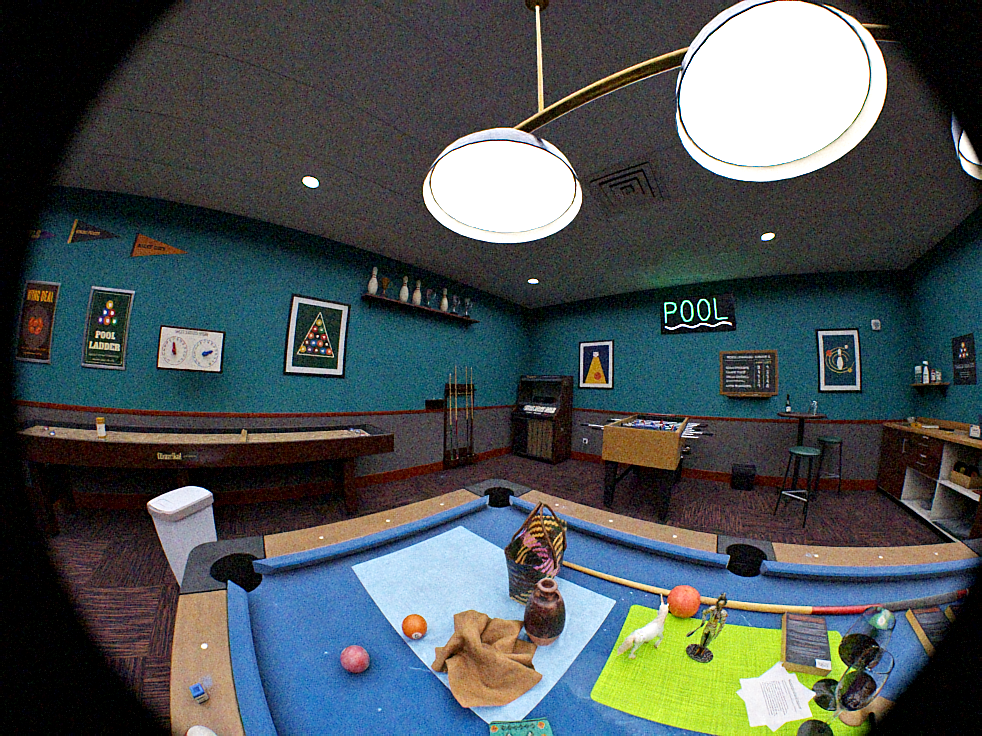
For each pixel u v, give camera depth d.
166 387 1.269
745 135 0.272
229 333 1.751
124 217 0.729
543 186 0.510
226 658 0.162
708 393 3.234
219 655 0.158
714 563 0.578
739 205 1.633
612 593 0.565
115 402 0.843
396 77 0.877
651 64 0.295
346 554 0.634
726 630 0.351
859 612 0.190
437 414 3.664
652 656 0.342
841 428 1.984
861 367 1.833
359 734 0.158
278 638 0.285
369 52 0.696
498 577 0.647
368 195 1.861
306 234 2.266
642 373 3.886
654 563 0.672
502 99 1.088
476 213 0.618
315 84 0.782
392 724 0.195
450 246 2.864
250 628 0.256
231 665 0.156
